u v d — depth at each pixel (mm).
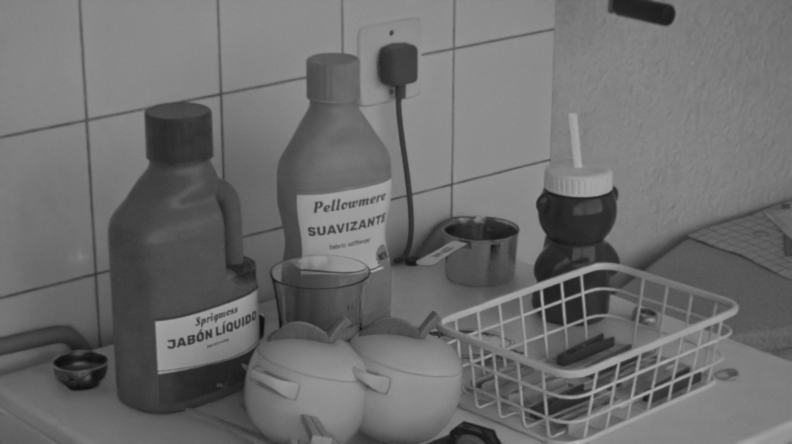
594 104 2206
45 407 1678
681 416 1666
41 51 1711
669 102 2290
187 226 1613
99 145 1780
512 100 2112
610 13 2057
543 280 1846
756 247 2297
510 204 2158
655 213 2332
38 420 1673
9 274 1757
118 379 1674
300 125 1766
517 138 2134
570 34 2147
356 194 1775
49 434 1663
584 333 1846
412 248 2079
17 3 1682
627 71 2226
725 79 2345
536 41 2110
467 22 2035
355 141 1765
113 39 1757
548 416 1651
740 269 2227
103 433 1628
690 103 2315
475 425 1532
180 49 1808
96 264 1817
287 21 1880
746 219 2391
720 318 1684
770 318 2081
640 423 1652
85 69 1747
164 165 1615
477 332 1712
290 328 1560
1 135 1710
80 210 1787
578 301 1847
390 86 1985
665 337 1635
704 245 2306
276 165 1923
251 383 1556
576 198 1813
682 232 2376
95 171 1785
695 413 1672
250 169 1903
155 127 1604
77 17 1725
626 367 1768
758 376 1749
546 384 1696
